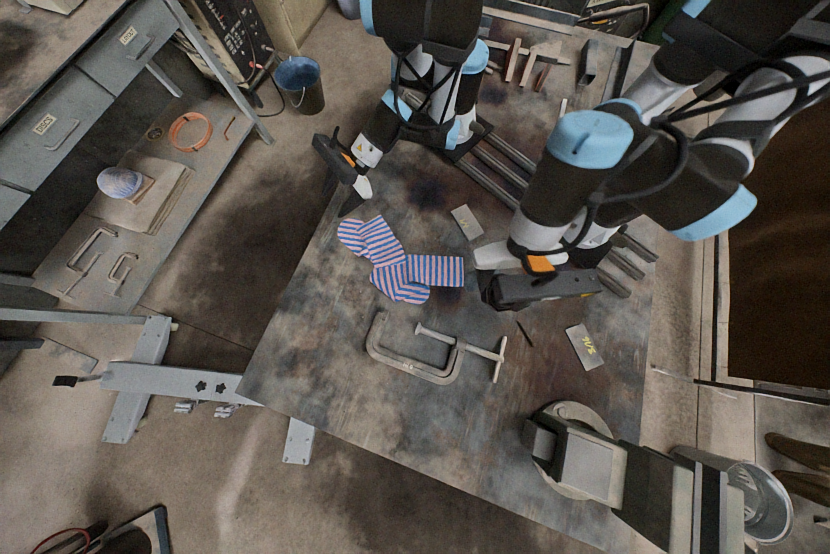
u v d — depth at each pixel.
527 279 0.293
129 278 1.303
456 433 0.537
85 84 0.887
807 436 1.305
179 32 1.480
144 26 0.980
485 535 1.189
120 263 1.310
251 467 1.262
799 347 1.036
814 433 1.309
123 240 1.361
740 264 1.331
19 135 0.794
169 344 1.423
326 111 1.884
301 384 0.562
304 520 1.203
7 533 1.187
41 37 0.832
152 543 1.150
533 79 0.813
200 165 1.493
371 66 2.011
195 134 1.555
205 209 1.657
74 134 0.901
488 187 0.692
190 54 1.614
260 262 1.557
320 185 1.709
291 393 0.557
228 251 1.576
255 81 1.754
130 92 1.454
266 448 1.285
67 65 0.855
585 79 0.809
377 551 1.171
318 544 1.178
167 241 1.360
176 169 1.412
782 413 1.334
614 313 0.607
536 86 0.786
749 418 1.327
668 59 0.317
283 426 1.312
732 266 1.364
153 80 1.534
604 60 0.837
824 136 1.182
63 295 1.254
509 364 0.575
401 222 0.672
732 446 1.292
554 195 0.242
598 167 0.209
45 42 0.826
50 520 1.201
